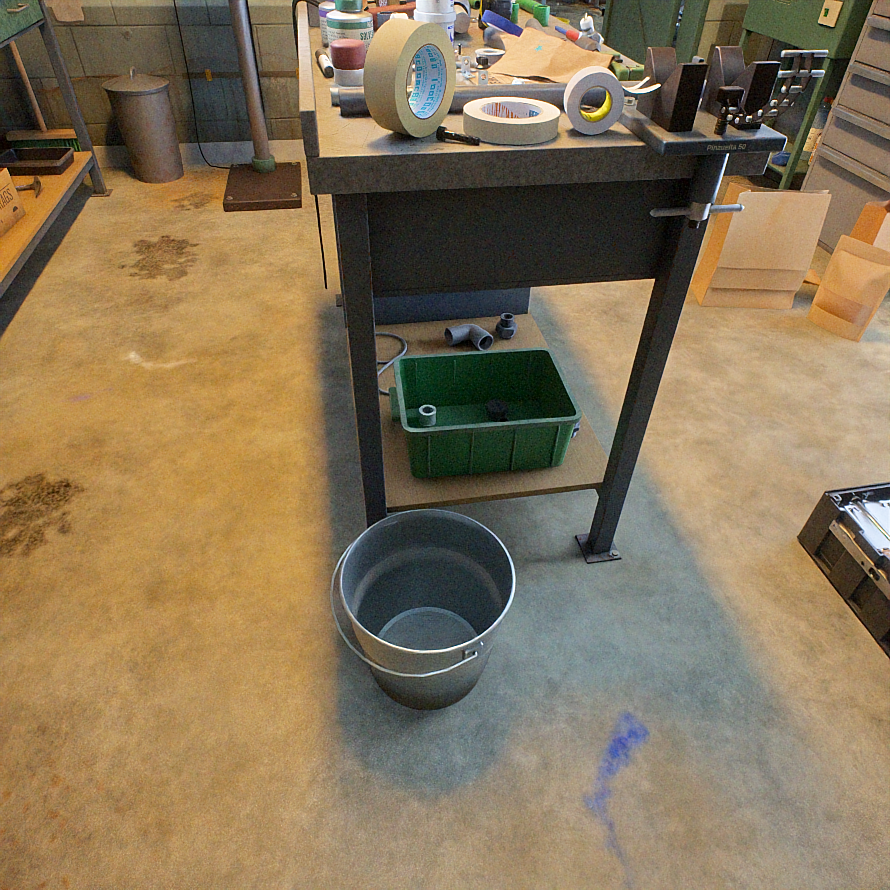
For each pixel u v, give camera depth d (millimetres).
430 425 1432
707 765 1084
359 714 1139
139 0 2791
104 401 1793
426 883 949
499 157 775
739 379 1931
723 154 776
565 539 1450
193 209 2820
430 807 1027
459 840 993
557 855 980
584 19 1179
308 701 1155
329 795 1038
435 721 1132
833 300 2095
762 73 749
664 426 1757
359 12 1088
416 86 811
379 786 1049
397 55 709
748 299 2243
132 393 1823
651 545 1441
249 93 2838
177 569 1367
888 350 2068
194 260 2452
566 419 1248
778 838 1003
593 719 1140
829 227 2587
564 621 1290
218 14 2873
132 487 1546
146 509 1494
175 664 1204
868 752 1105
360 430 1060
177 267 2406
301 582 1348
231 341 2034
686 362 1994
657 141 767
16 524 1452
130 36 2868
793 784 1064
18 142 3017
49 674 1184
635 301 2278
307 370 1924
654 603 1326
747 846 994
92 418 1737
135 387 1844
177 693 1161
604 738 1115
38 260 2427
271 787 1045
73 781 1046
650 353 1060
